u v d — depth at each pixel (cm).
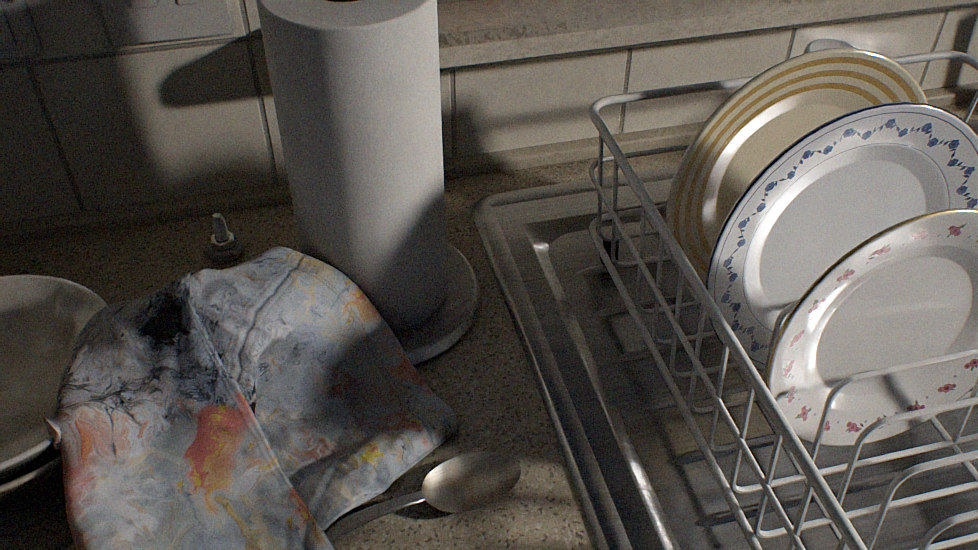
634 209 71.4
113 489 50.0
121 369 51.6
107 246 71.0
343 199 54.7
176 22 63.4
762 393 44.8
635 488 55.0
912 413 47.3
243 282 53.1
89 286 67.7
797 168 49.8
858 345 51.2
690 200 56.6
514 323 65.2
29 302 58.9
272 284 54.0
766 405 44.4
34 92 64.9
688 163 54.7
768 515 54.5
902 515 54.6
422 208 57.4
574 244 72.4
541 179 78.0
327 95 50.0
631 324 66.0
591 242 72.6
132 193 72.2
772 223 52.3
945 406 47.7
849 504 55.1
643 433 58.9
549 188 76.4
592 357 63.5
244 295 52.5
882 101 56.3
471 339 64.2
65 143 68.0
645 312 63.2
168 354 51.5
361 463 54.5
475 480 55.4
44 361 58.5
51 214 71.6
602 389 61.1
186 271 69.0
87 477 49.2
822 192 52.0
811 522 51.2
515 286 67.6
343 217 55.7
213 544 50.6
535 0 69.1
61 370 58.0
